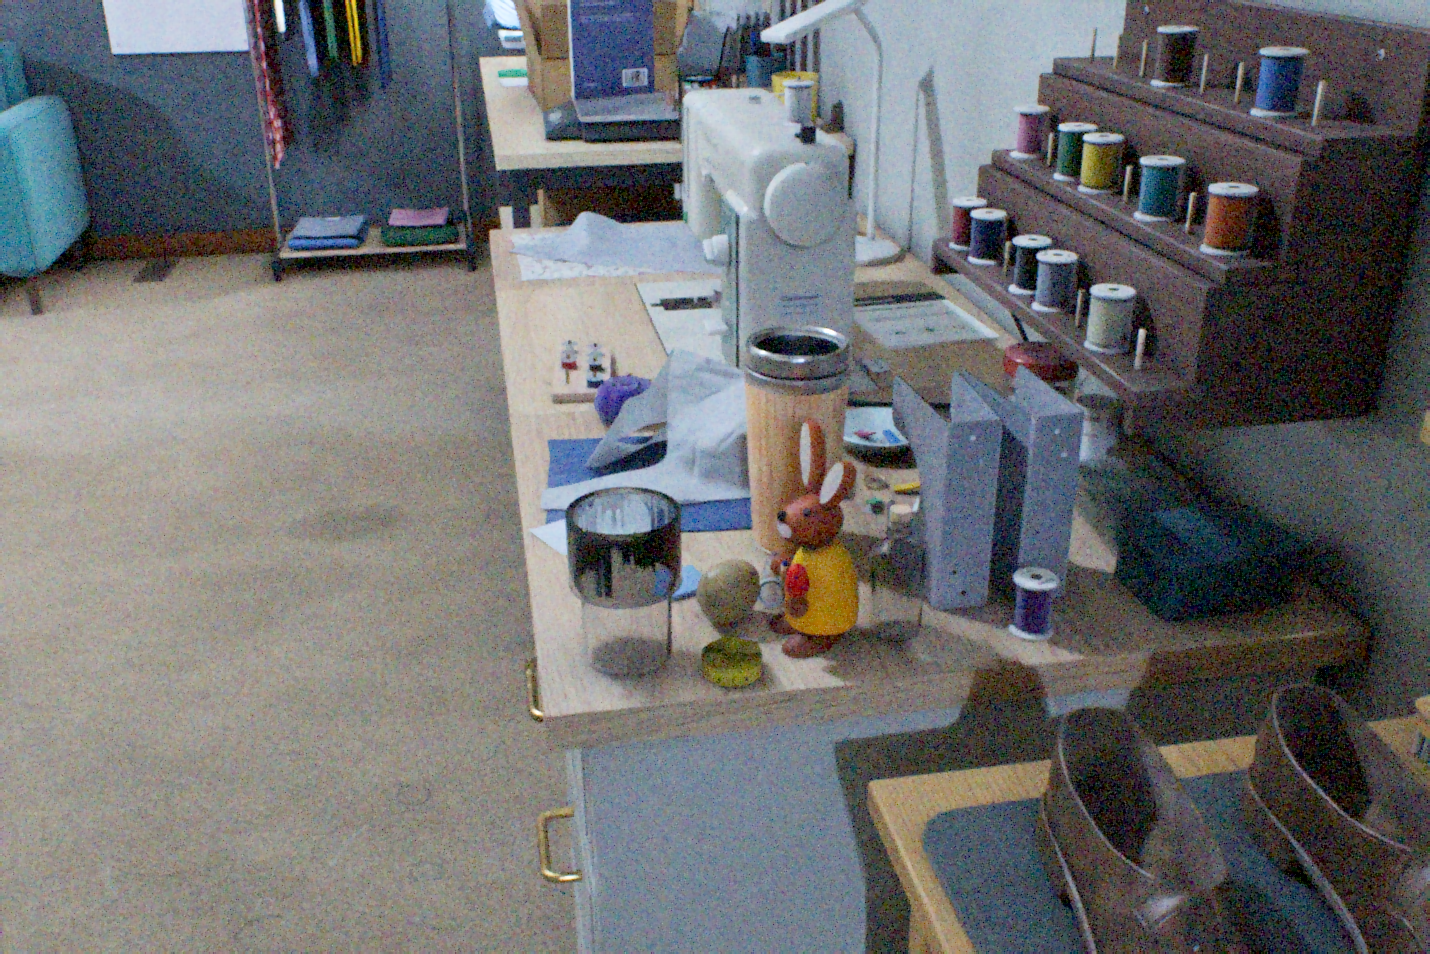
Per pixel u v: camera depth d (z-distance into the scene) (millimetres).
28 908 1822
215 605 2580
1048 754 1021
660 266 1949
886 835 792
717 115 1551
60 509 2978
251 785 2066
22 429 3414
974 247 1253
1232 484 1191
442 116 4944
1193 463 1254
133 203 4874
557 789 2052
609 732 923
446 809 2010
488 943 1757
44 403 3583
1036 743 1014
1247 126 978
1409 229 934
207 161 4861
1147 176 1034
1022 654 977
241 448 3290
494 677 2341
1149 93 1114
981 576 1031
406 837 1952
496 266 1962
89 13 4601
